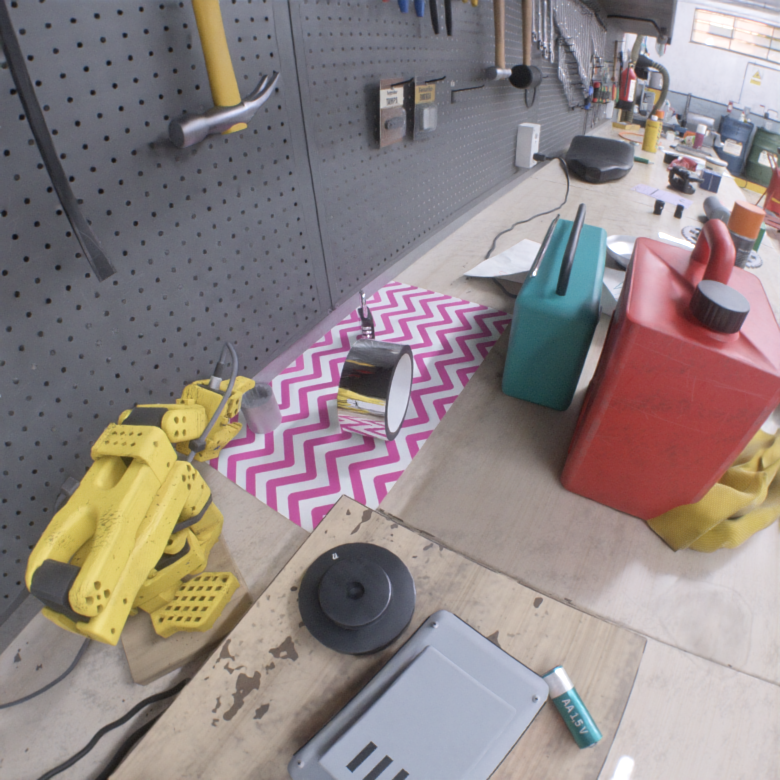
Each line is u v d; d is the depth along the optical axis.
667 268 0.318
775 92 3.951
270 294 0.486
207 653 0.308
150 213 0.311
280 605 0.235
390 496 0.421
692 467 0.303
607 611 0.319
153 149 0.285
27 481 0.284
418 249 0.773
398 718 0.149
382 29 0.434
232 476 0.444
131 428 0.255
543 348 0.429
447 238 0.860
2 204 0.199
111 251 0.294
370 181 0.562
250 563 0.372
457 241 0.847
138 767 0.158
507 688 0.163
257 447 0.473
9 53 0.137
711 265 0.263
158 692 0.279
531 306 0.403
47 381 0.299
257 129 0.366
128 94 0.241
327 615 0.217
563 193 1.107
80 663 0.288
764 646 0.265
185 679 0.283
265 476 0.443
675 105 5.099
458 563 0.252
